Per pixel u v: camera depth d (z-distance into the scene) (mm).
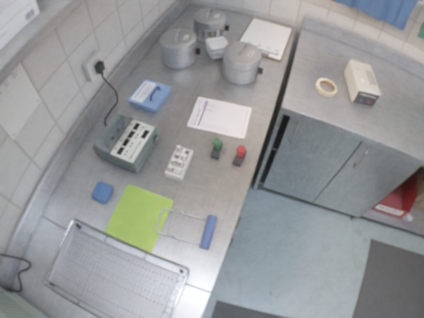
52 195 906
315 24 1338
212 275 803
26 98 670
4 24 360
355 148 1186
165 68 1205
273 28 1376
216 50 1195
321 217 1830
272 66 1229
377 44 1266
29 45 396
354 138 1098
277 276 1641
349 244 1734
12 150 678
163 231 865
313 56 1284
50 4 448
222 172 968
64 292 747
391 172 1215
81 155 987
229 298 1574
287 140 1325
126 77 1167
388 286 1568
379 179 1299
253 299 1572
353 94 1117
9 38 390
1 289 628
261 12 1421
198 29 1238
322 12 1276
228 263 1681
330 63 1267
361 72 1122
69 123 925
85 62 875
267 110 1101
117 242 841
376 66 1291
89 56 890
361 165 1267
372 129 1080
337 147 1230
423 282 1554
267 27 1378
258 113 1093
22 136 707
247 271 1657
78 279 739
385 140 1055
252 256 1704
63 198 903
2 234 694
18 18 387
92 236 796
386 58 1310
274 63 1240
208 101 1114
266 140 2113
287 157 1441
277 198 1894
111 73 1069
